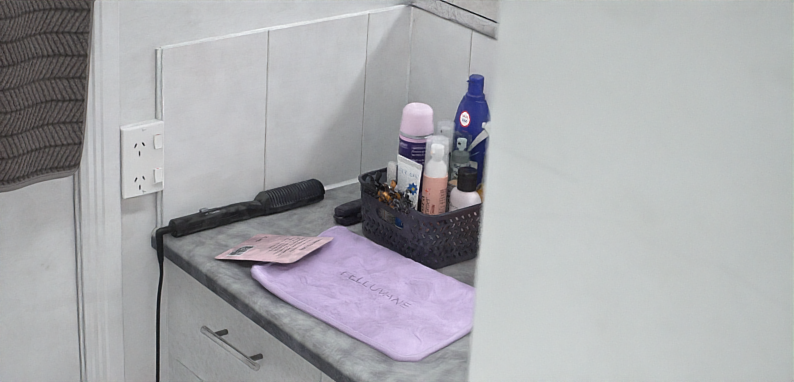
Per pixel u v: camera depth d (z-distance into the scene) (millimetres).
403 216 2351
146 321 2493
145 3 2282
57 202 2307
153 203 2421
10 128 2103
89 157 2299
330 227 2481
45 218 2303
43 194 2286
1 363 2341
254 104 2467
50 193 2293
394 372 2064
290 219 2500
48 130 2178
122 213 2390
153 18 2301
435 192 2361
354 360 2088
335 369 2087
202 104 2403
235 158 2481
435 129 2624
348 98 2586
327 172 2615
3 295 2301
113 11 2231
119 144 2320
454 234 2350
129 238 2415
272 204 2503
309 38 2490
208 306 2388
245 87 2444
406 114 2389
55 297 2364
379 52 2594
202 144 2430
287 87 2497
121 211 2387
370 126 2639
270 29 2436
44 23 2115
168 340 2530
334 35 2520
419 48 2612
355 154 2640
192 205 2459
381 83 2621
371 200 2409
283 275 2280
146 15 2291
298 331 2157
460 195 2379
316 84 2533
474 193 2377
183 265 2372
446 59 2561
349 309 2196
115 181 2339
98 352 2436
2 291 2298
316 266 2317
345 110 2592
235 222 2477
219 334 2345
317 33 2497
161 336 2524
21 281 2314
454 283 2259
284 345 2230
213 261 2342
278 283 2259
